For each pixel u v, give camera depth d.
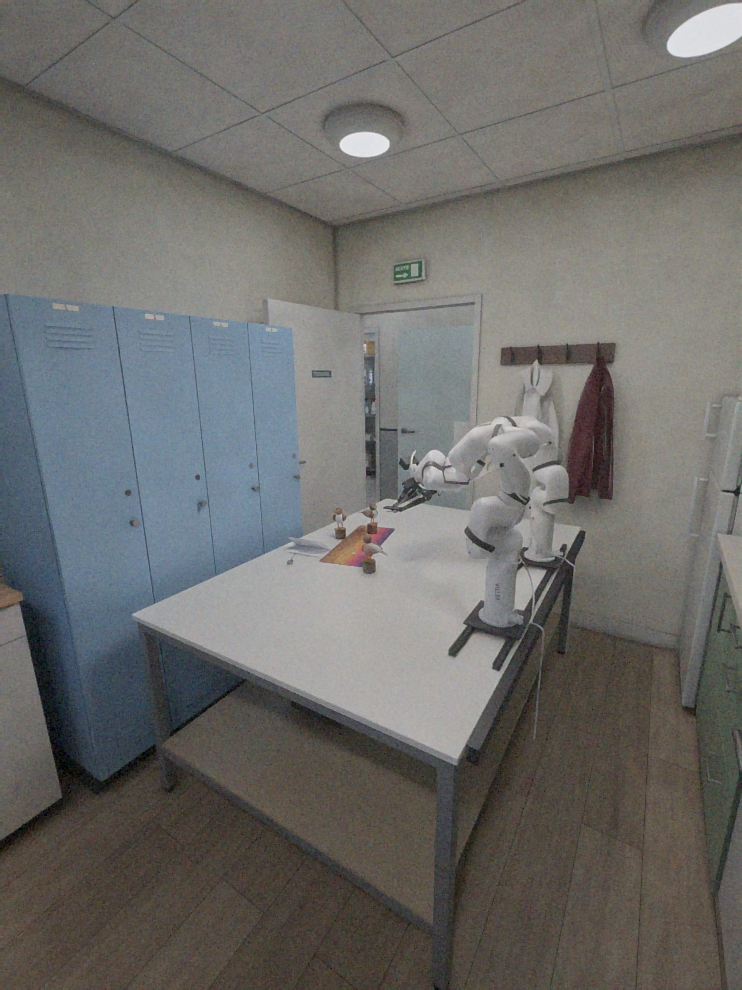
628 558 2.667
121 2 1.286
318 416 3.026
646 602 2.666
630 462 2.556
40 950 1.287
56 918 1.363
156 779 1.833
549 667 2.502
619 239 2.365
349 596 1.711
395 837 1.353
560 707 2.201
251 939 1.306
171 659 1.901
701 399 2.326
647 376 2.427
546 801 1.717
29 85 1.637
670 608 2.606
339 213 2.963
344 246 3.215
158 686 1.671
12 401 1.417
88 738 1.680
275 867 1.497
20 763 1.536
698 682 2.087
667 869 1.476
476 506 1.346
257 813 1.463
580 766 1.868
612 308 2.446
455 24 1.382
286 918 1.356
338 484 3.302
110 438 1.579
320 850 1.326
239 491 2.105
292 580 1.852
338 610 1.609
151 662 1.635
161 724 1.702
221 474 2.005
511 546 1.387
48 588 1.580
